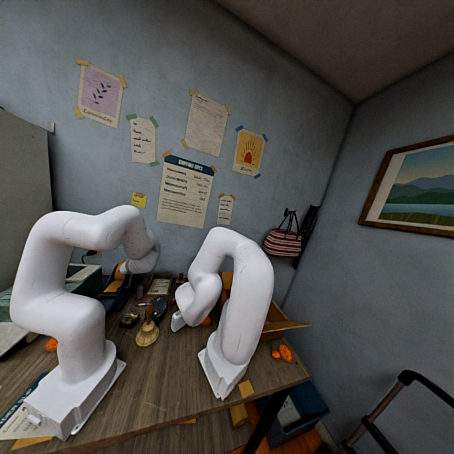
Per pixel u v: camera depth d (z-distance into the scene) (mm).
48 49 444
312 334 928
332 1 465
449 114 504
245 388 362
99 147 567
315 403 795
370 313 659
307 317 985
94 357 269
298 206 959
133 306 553
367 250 709
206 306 295
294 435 697
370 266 688
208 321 552
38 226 229
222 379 329
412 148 583
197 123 642
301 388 894
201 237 821
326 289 887
